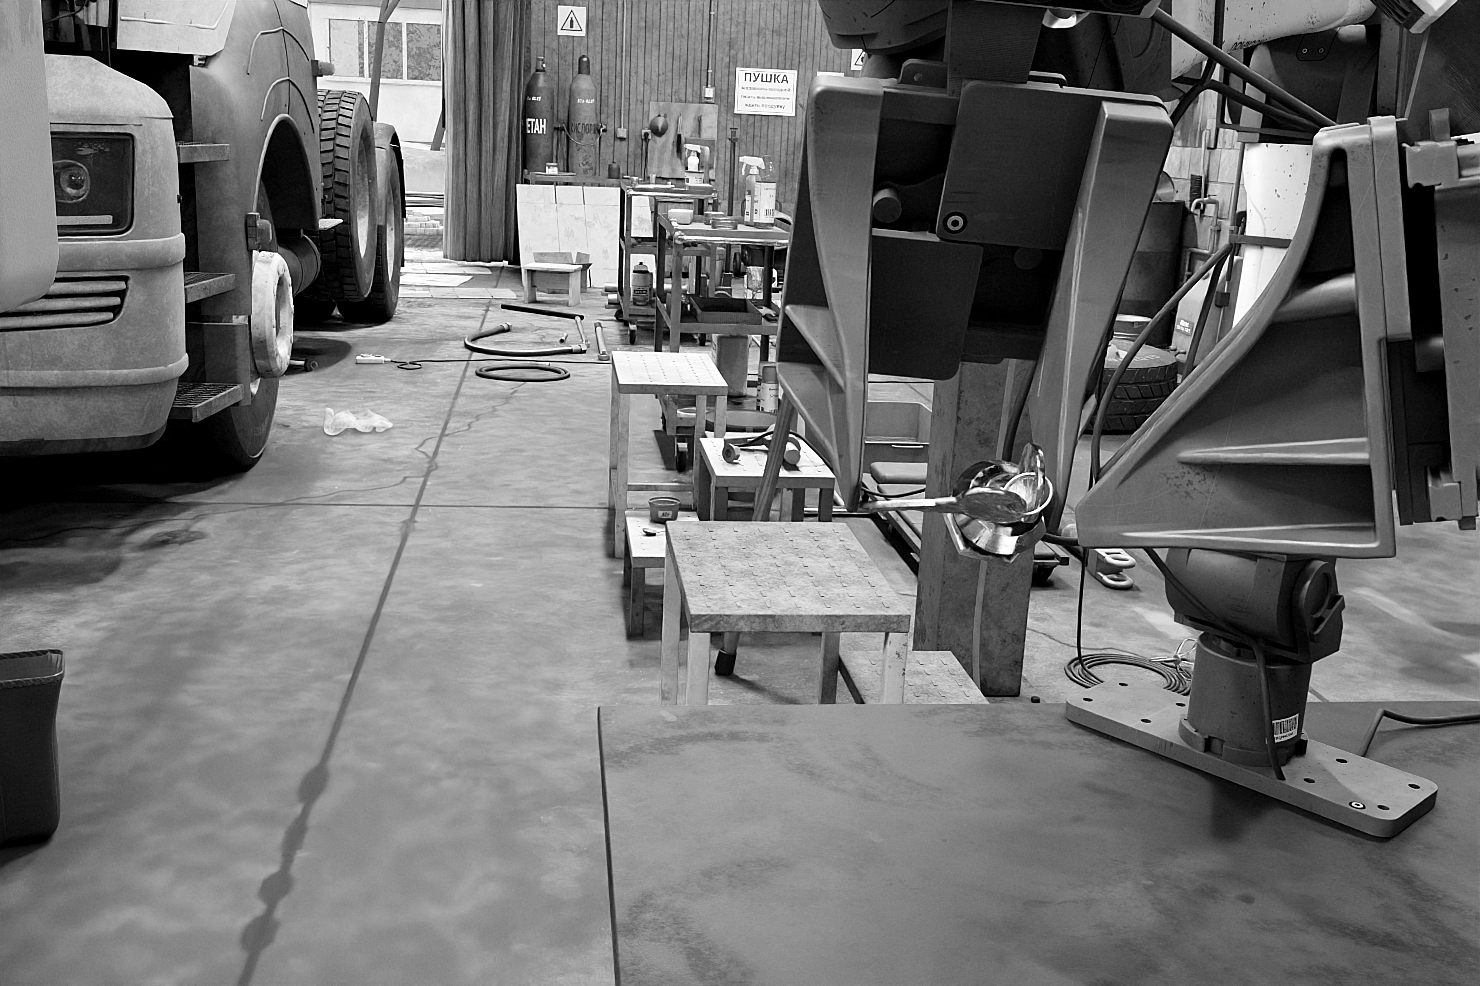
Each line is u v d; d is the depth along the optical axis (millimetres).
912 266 448
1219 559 759
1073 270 417
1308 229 326
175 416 3787
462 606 3535
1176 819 740
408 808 2497
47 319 3338
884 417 5692
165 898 2180
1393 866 702
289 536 4044
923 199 450
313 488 4565
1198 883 677
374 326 8042
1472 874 698
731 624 2077
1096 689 884
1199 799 764
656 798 737
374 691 2993
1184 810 751
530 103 11148
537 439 5409
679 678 3141
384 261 7866
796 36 11540
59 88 3271
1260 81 505
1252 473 360
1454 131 336
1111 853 702
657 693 3052
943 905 647
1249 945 626
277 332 4772
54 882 2210
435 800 2531
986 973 596
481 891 2242
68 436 3472
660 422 5819
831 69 11631
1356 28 696
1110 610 3735
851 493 403
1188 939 629
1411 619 3776
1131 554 4255
